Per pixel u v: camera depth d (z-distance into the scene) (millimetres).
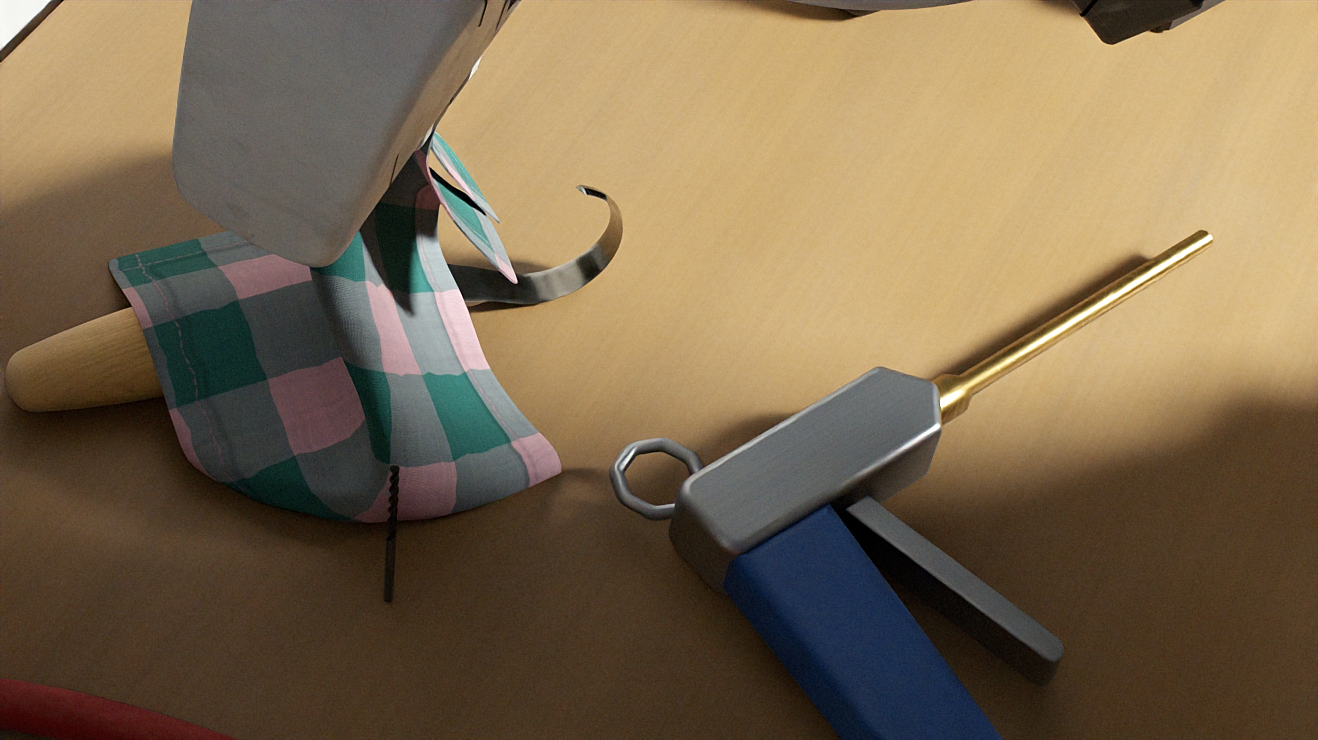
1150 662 610
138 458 640
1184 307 685
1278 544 634
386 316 621
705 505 609
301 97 459
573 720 595
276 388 637
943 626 615
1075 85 739
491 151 713
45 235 688
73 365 640
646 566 624
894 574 616
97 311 671
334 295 603
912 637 588
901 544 609
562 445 648
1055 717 600
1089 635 615
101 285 677
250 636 607
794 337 673
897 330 676
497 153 713
